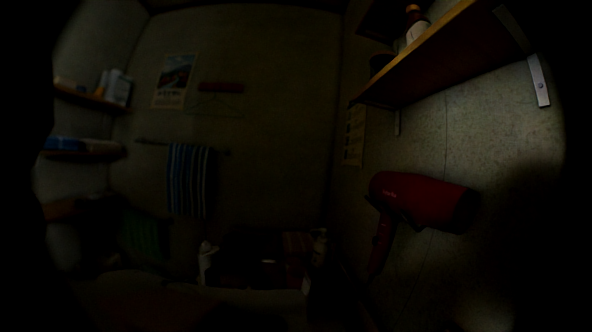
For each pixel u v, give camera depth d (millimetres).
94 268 496
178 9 839
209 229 899
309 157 958
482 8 60
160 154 861
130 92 817
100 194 612
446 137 226
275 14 928
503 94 114
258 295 120
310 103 957
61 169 357
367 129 554
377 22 326
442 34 118
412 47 164
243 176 921
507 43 73
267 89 931
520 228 81
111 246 740
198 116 889
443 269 178
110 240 744
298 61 948
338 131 908
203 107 891
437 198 155
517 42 60
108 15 401
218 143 905
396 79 247
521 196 89
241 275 508
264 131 932
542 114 62
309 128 957
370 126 532
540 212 60
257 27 917
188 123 882
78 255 387
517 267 67
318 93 961
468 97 176
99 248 606
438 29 115
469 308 104
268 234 905
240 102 915
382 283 319
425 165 274
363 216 499
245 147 921
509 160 111
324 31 964
